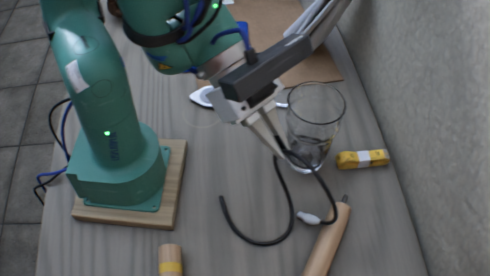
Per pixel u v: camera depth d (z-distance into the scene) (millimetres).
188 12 455
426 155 617
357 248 630
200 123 787
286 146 583
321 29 812
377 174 718
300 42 491
